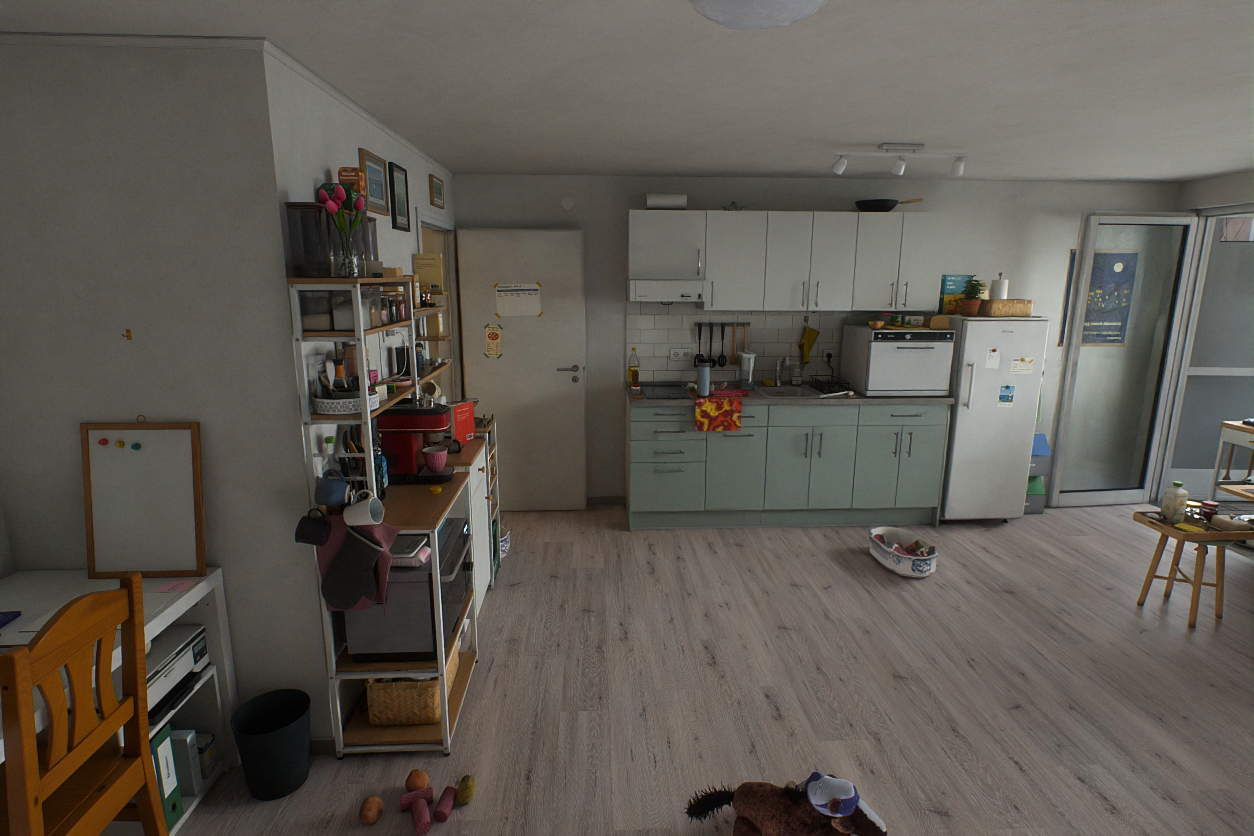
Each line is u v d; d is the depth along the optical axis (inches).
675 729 97.60
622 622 127.55
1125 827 80.55
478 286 173.23
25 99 73.90
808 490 171.72
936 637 122.69
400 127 117.90
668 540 167.00
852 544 164.96
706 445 167.97
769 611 131.94
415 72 85.65
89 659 59.43
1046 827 80.50
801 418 167.54
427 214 145.01
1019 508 175.07
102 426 81.17
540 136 125.14
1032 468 183.29
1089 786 87.00
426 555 89.94
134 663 65.19
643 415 165.21
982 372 166.71
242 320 80.11
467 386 178.57
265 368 81.44
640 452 167.17
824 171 165.98
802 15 57.45
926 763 90.99
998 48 75.76
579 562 154.04
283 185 78.78
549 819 81.40
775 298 170.60
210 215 77.44
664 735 96.32
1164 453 194.14
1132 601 136.58
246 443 83.25
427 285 135.17
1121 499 193.40
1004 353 165.98
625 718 99.97
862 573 148.93
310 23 68.99
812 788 73.92
